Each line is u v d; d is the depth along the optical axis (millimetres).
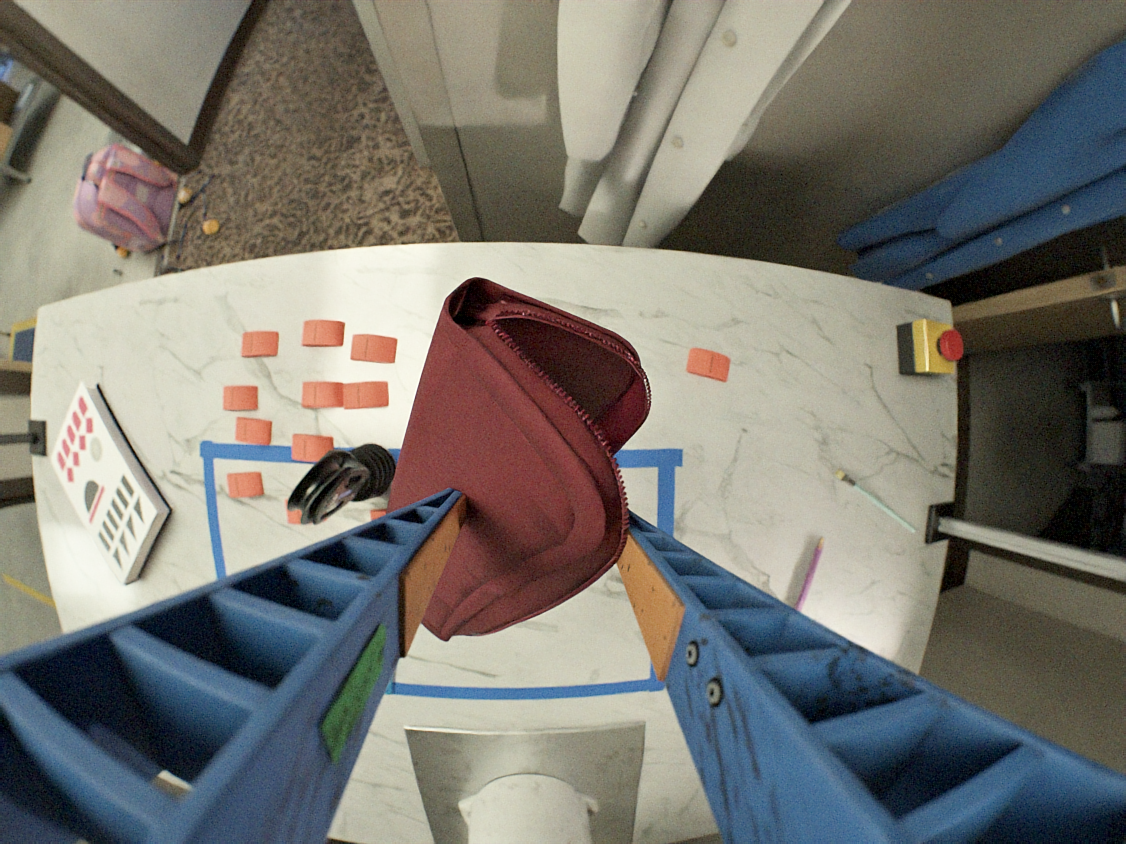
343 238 1177
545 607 117
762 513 443
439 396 89
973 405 1423
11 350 958
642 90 317
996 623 939
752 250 904
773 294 445
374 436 404
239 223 1134
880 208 606
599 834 416
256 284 389
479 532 102
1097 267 510
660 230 527
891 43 249
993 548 1179
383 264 405
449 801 397
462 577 123
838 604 455
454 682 409
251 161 1134
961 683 733
